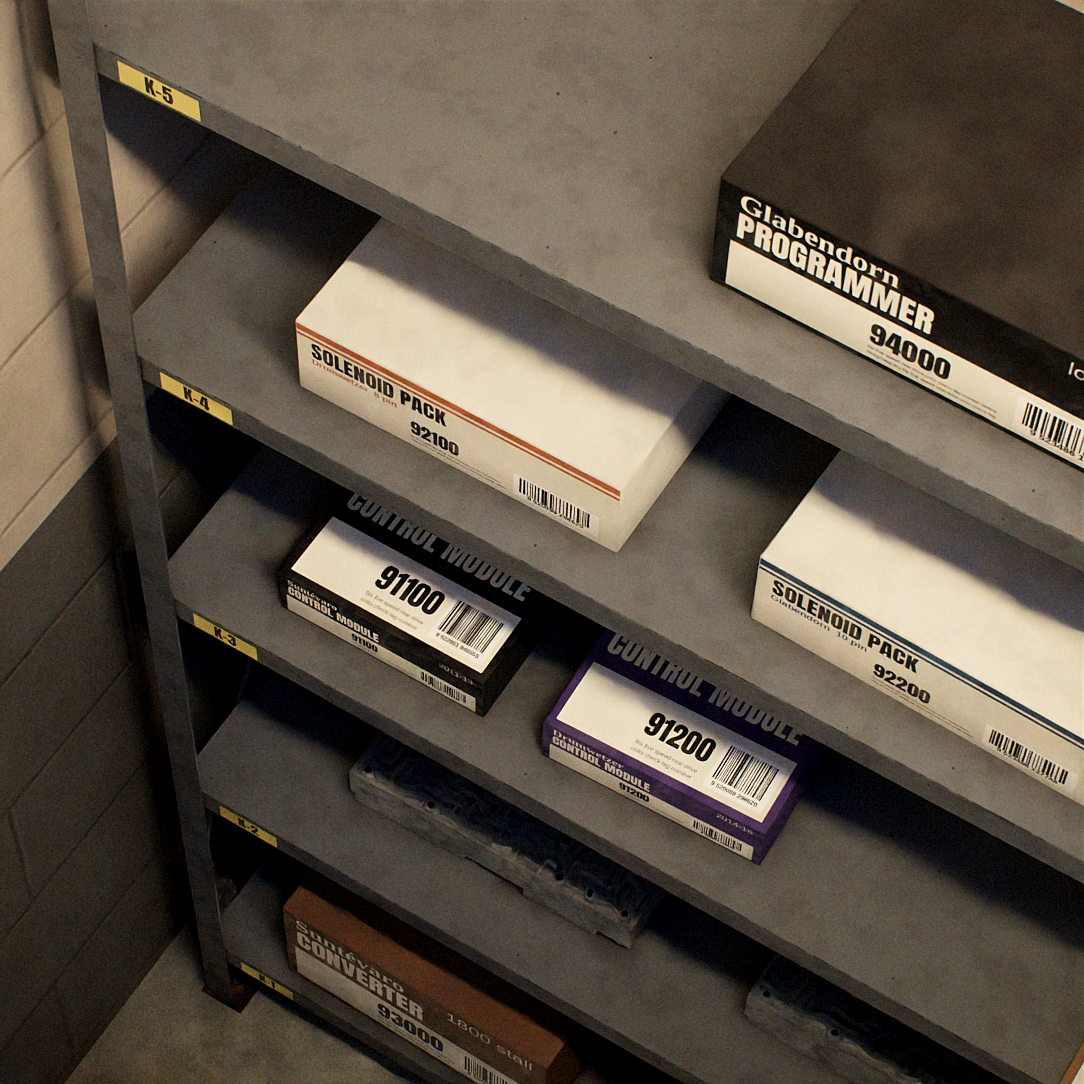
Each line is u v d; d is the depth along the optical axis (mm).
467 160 2148
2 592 2760
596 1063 3417
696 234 2117
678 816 2712
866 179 2004
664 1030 3030
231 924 3498
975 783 2323
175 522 3037
